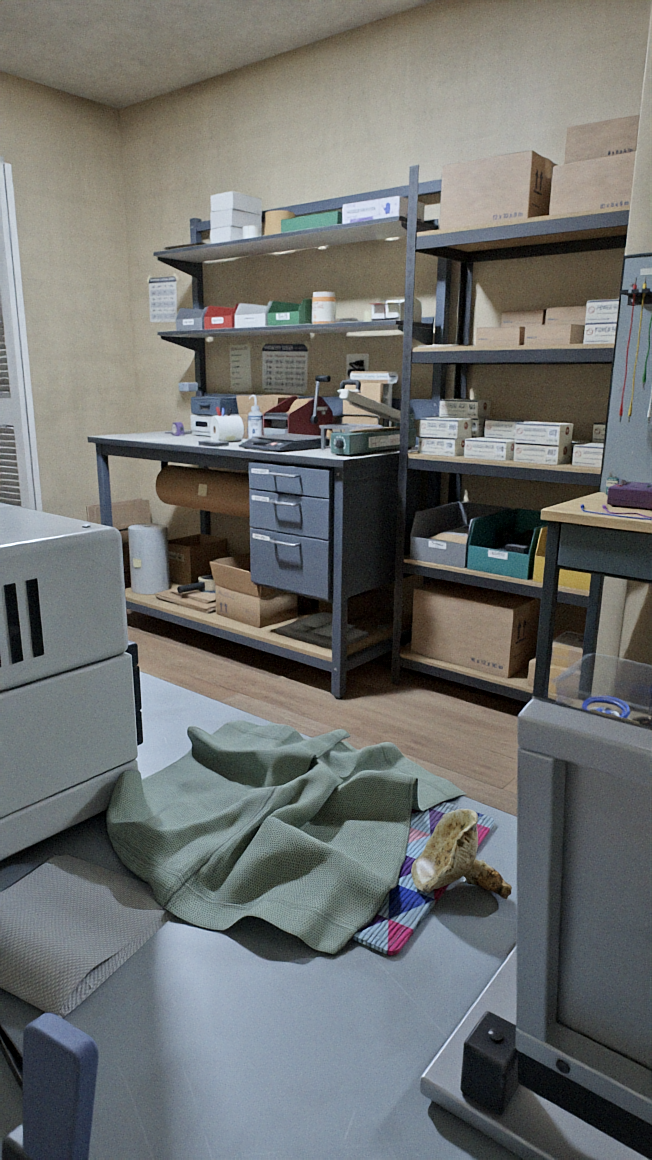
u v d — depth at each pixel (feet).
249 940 1.577
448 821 1.794
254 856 1.739
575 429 8.884
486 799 7.031
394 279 10.000
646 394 6.048
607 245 8.154
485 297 9.256
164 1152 1.145
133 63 10.781
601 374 8.572
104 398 13.374
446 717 8.722
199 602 11.007
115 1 8.997
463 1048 1.167
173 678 9.798
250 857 1.740
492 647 8.777
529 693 8.458
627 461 6.245
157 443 10.202
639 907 0.939
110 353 13.307
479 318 9.360
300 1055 1.310
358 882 1.669
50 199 11.988
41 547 1.694
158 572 11.643
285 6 9.093
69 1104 0.904
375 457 8.715
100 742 1.911
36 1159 0.945
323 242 10.030
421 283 9.763
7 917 1.559
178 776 2.203
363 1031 1.359
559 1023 1.104
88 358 12.994
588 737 0.839
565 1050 1.062
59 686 1.791
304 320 9.913
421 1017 1.390
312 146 10.388
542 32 8.240
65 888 1.712
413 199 8.132
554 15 8.130
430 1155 1.143
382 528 9.444
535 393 9.102
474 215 7.983
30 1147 0.949
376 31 9.456
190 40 10.031
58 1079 0.912
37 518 1.950
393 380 9.825
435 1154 1.145
